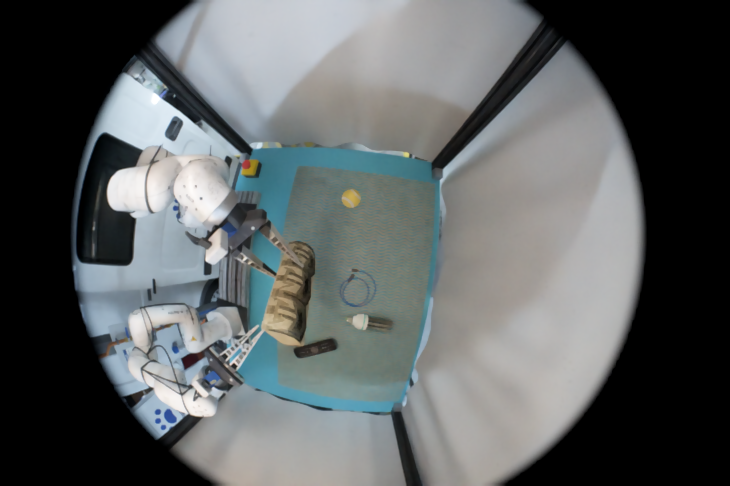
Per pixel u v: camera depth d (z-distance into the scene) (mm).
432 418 362
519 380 149
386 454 319
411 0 90
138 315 159
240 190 675
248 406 459
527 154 224
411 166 682
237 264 624
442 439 242
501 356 228
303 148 689
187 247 1080
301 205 668
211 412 137
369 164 682
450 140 498
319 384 607
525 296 231
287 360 617
